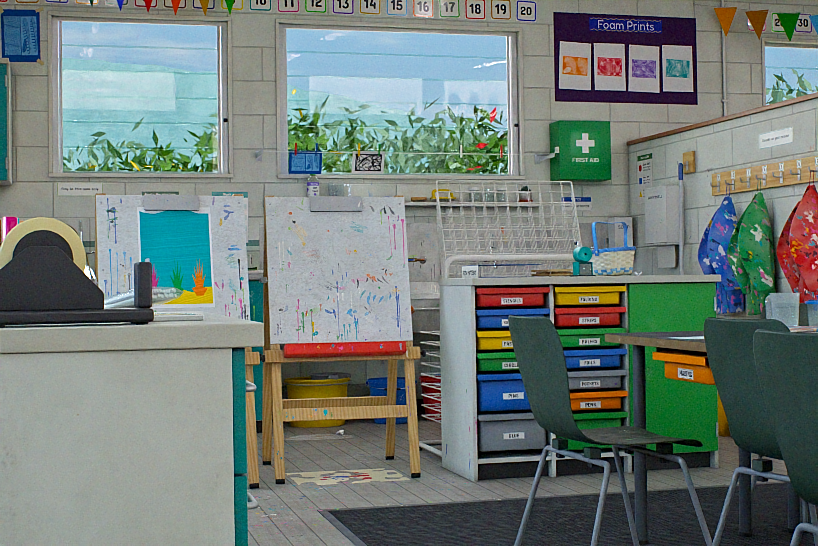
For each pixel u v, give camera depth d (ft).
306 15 24.960
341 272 17.778
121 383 5.096
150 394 5.124
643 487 12.740
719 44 27.186
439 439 21.513
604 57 26.509
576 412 18.711
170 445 5.140
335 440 21.582
